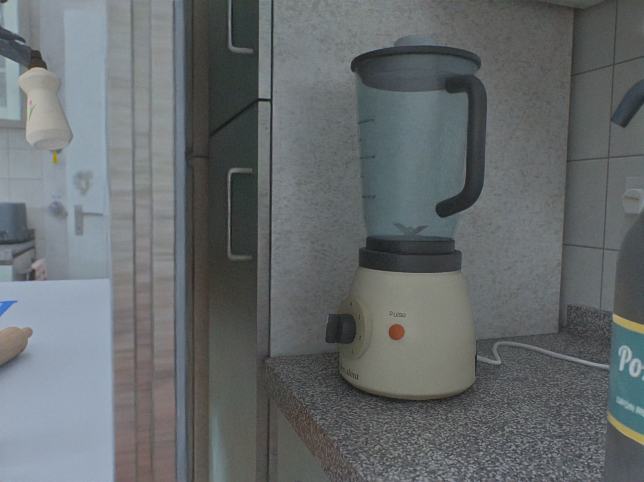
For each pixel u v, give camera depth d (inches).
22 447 19.52
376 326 23.71
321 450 21.10
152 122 13.40
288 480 28.53
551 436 20.60
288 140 30.45
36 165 107.39
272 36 29.83
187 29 48.78
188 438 51.60
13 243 96.41
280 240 30.73
